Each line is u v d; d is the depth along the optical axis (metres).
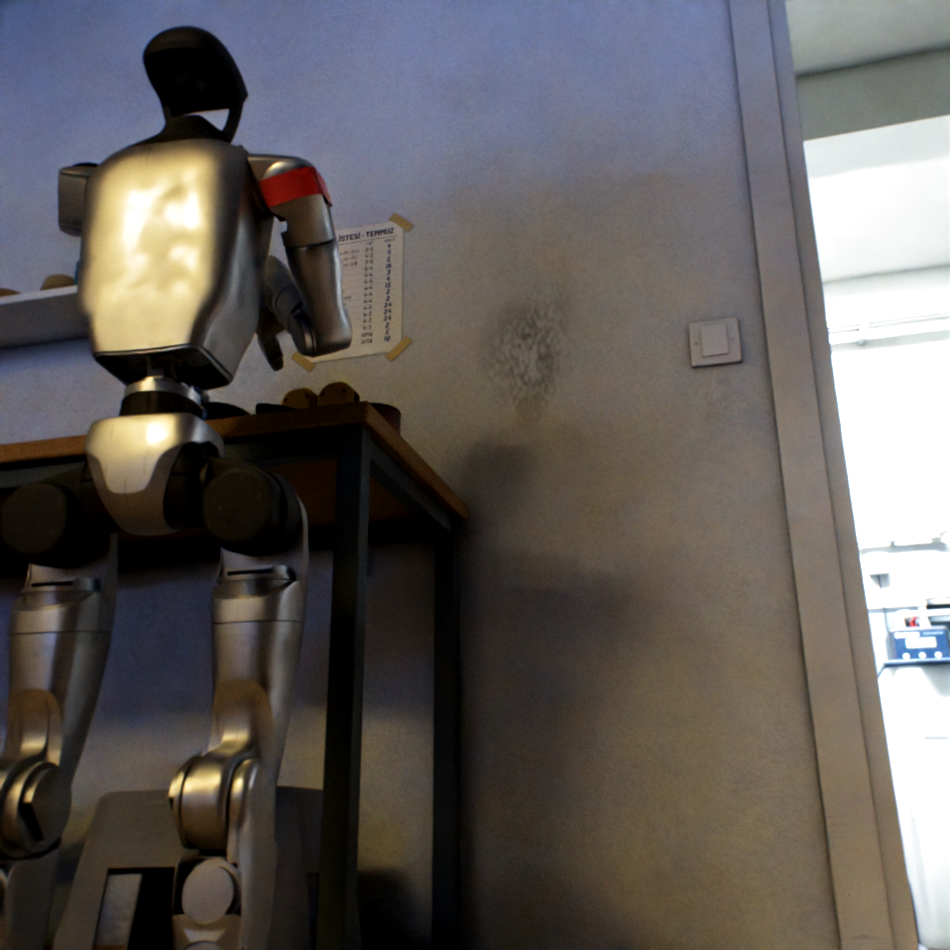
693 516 1.750
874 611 4.285
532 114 2.116
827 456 1.719
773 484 1.732
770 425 1.767
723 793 1.594
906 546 4.337
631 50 2.102
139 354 1.221
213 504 1.123
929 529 4.335
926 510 4.364
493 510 1.850
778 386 1.773
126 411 1.180
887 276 4.750
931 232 4.437
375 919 1.670
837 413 1.739
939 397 4.506
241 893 0.981
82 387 2.190
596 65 2.113
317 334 1.338
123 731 1.899
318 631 1.863
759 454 1.755
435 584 1.769
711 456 1.776
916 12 3.274
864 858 1.505
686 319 1.874
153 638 1.947
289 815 1.403
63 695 1.134
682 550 1.735
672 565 1.731
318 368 2.050
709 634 1.678
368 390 2.003
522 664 1.743
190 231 1.215
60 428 2.169
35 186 2.421
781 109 1.960
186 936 0.977
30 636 1.145
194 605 1.947
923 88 3.392
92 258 1.231
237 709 1.094
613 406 1.855
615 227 1.977
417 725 1.757
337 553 1.360
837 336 4.719
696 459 1.781
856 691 1.581
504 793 1.681
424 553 1.858
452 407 1.942
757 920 1.526
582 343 1.914
